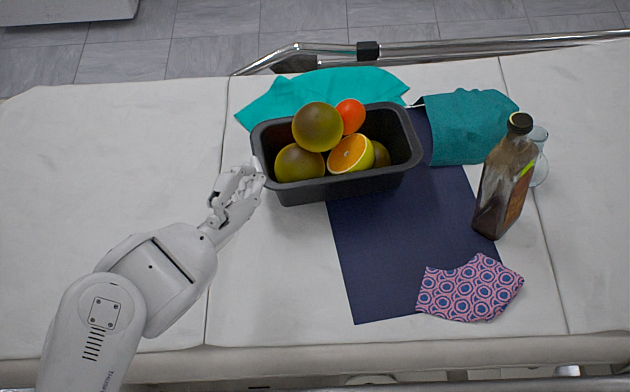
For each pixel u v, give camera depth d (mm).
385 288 1073
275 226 1160
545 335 1014
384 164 1178
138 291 744
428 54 1451
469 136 1202
